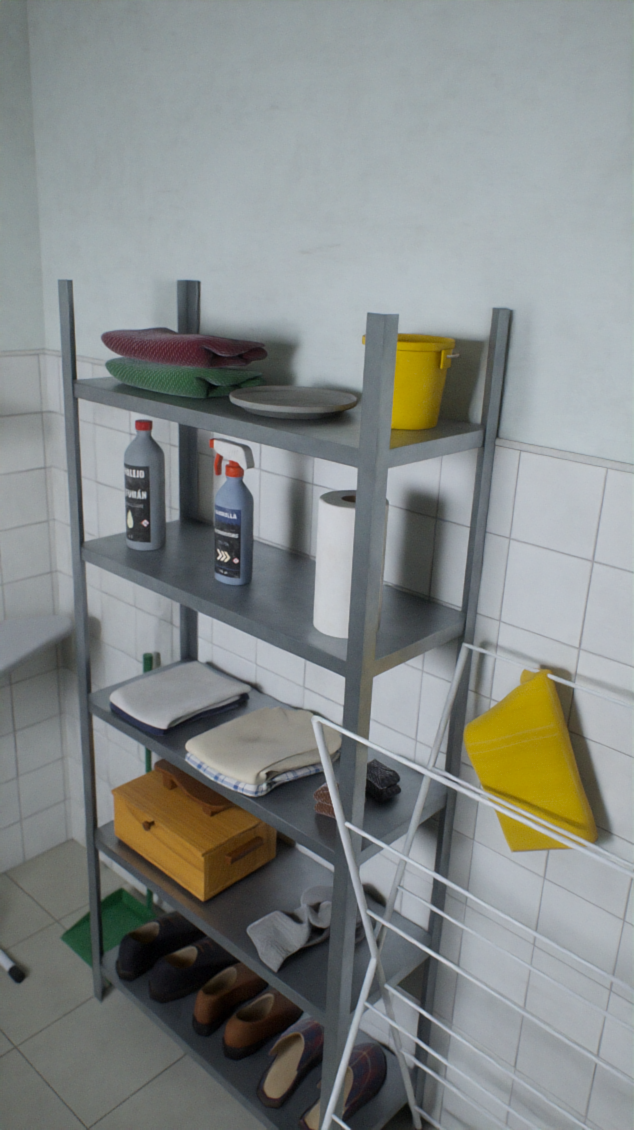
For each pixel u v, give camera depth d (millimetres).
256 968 1783
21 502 2457
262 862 2033
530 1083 1780
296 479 1858
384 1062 1992
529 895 1678
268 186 1746
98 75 2016
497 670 1615
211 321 1940
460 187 1466
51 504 2528
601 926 1583
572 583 1474
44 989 2325
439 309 1544
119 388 1721
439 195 1495
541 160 1363
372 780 1688
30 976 2364
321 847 1563
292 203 1714
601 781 1518
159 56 1872
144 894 2669
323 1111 1727
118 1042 2182
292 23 1622
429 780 1595
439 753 1753
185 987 2163
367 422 1280
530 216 1395
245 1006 2054
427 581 1679
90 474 2374
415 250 1550
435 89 1458
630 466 1361
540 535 1494
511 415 1494
